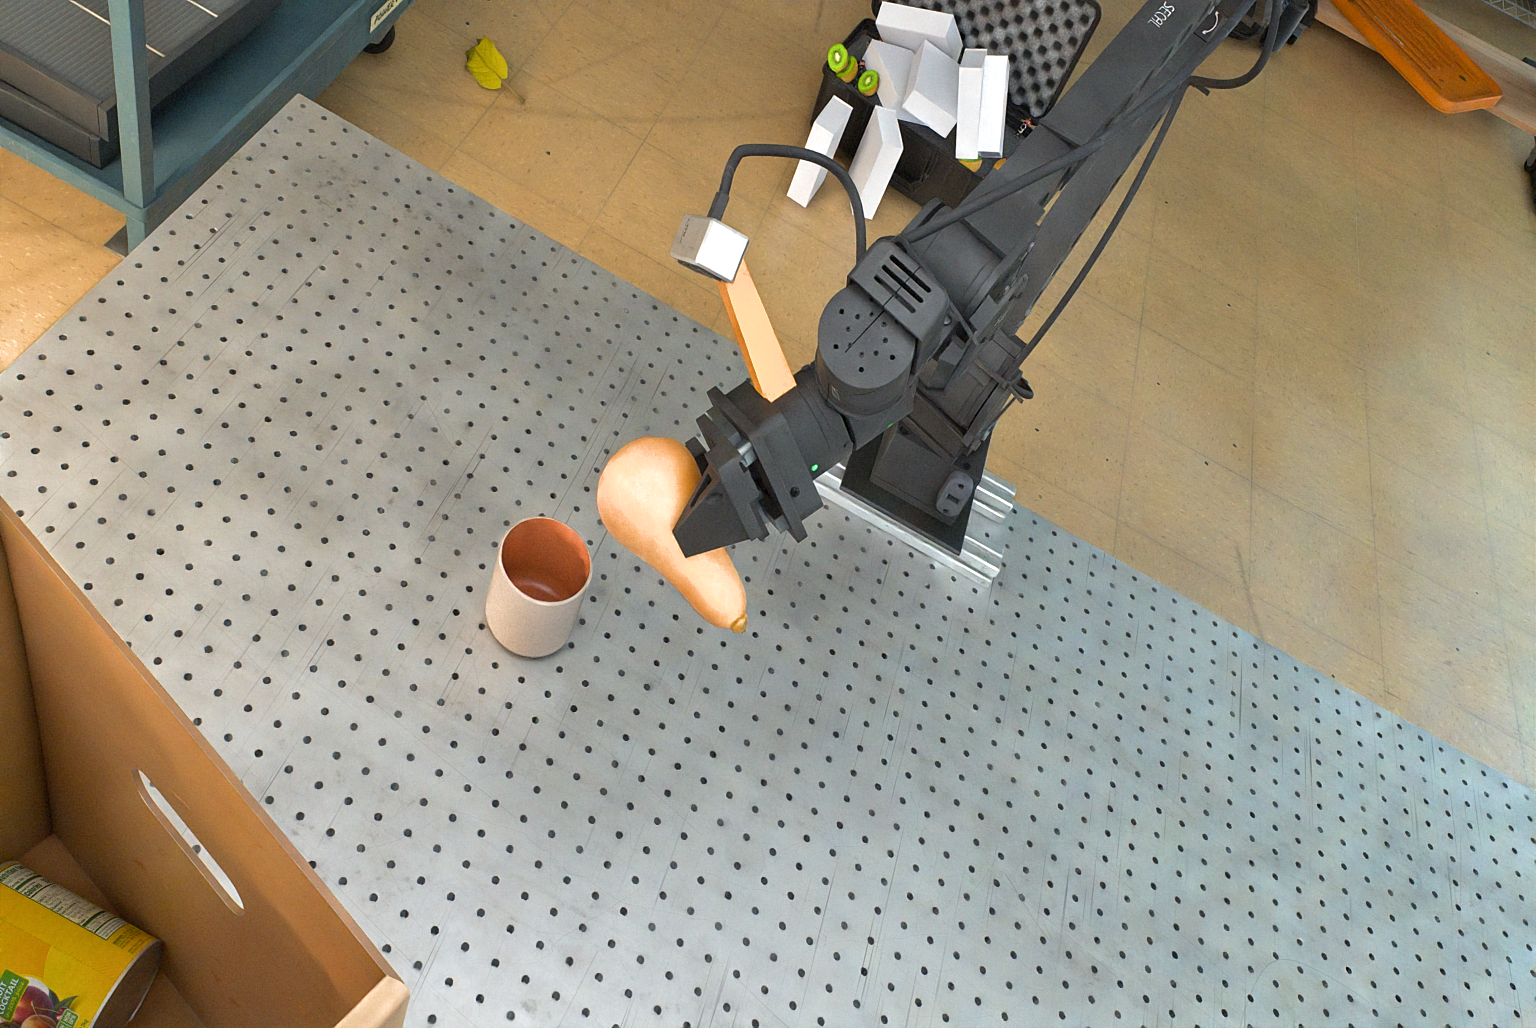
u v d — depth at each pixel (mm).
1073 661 1276
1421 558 2827
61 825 843
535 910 948
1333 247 3479
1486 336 3476
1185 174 3436
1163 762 1242
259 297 1180
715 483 707
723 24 3078
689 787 1048
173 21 1988
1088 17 2835
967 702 1200
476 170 2486
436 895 929
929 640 1226
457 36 2697
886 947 1029
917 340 745
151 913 793
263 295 1183
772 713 1117
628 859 995
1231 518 2685
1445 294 3534
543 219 2474
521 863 964
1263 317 3167
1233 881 1190
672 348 1330
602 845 994
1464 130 4179
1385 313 3373
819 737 1120
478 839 963
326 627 1018
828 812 1081
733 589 747
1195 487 2702
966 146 2801
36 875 795
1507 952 1257
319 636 1011
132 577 987
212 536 1029
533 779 1005
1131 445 2709
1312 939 1184
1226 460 2791
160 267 1161
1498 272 3705
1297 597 2613
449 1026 883
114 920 793
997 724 1197
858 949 1020
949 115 2773
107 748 693
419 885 929
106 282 1132
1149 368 2887
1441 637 2696
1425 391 3221
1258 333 3119
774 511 750
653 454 736
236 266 1191
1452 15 4701
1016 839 1132
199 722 949
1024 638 1271
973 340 742
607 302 1335
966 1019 1019
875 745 1136
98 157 1885
